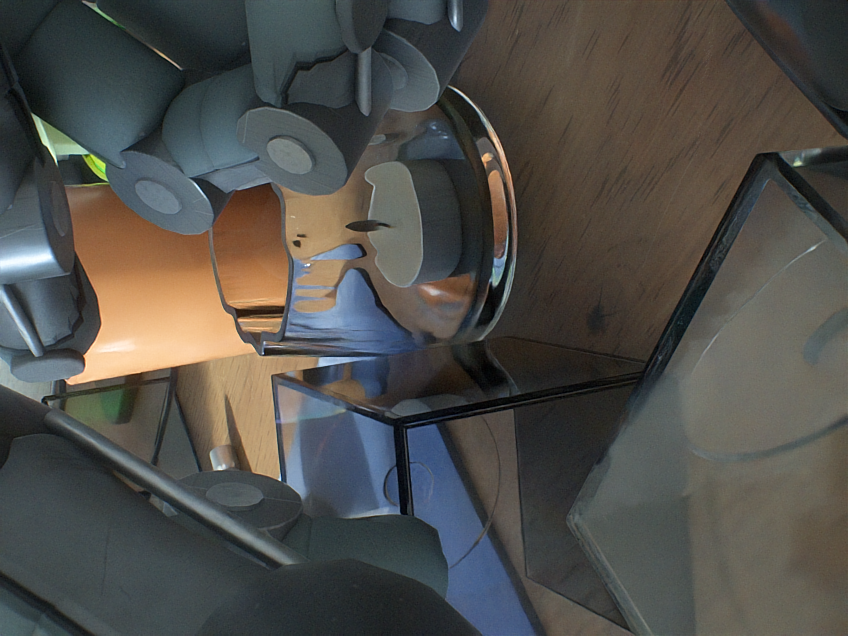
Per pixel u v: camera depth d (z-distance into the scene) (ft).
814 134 0.782
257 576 0.289
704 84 0.868
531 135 1.080
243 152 0.544
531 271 1.111
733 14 0.833
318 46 0.478
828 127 0.771
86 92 0.568
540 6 1.041
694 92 0.879
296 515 0.470
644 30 0.920
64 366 0.640
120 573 0.286
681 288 0.921
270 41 0.480
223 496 0.473
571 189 1.035
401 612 0.265
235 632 0.261
